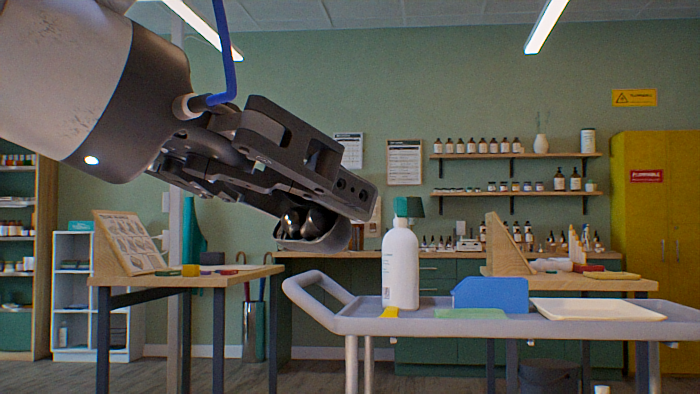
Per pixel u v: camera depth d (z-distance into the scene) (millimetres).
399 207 1703
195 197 6245
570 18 5898
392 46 6127
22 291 6355
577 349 5196
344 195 382
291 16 5840
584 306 1729
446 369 5349
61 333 6012
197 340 6181
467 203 5997
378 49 6139
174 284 3044
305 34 6212
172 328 4201
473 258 5304
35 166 6076
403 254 1686
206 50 6298
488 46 6042
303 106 6183
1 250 6394
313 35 6204
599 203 5885
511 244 3304
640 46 5912
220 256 4157
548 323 1340
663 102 5871
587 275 3093
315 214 406
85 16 313
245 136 322
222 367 3054
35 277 6023
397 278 1684
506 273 3300
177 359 4191
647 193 5424
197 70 6298
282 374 5418
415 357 5314
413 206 5799
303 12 5733
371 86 6130
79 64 307
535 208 5937
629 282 2850
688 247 5375
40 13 299
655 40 5902
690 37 5874
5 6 292
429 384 5070
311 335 6080
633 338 1323
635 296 2903
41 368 5673
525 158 5896
